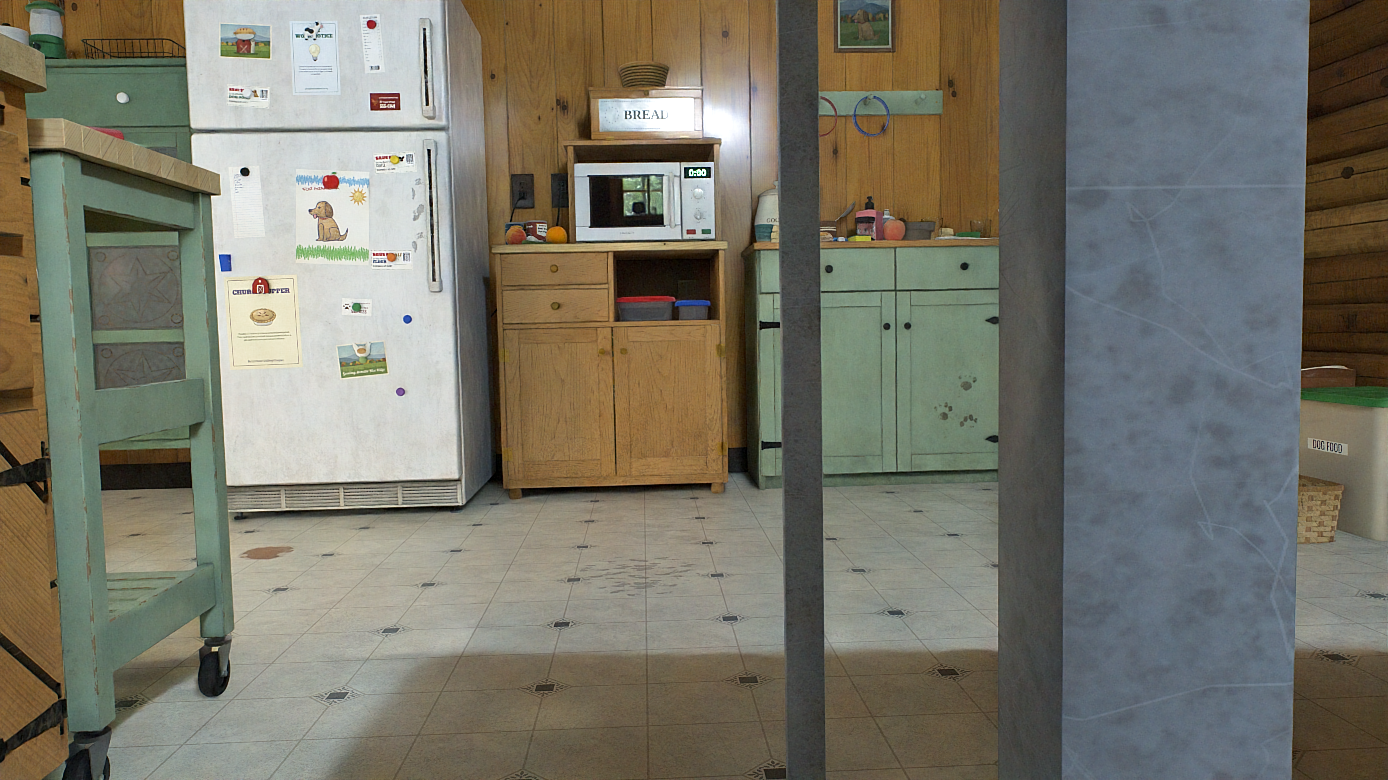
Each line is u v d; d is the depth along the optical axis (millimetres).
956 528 2717
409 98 2898
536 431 3293
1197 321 92
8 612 1004
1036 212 99
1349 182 2974
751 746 1351
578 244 3240
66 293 1176
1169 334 92
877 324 3358
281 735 1421
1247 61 90
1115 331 92
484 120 3671
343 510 3182
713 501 3204
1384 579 2117
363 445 2961
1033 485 102
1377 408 2428
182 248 1534
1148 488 93
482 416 3421
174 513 3191
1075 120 91
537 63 3666
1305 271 3181
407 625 1935
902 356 3365
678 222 3335
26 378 1047
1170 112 91
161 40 3594
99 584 1221
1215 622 94
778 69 559
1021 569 107
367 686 1609
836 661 1680
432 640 1839
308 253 2914
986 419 3399
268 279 2913
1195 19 90
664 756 1326
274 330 2923
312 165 2897
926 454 3393
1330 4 3037
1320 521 2442
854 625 1875
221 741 1404
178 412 1462
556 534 2748
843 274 3336
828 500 3179
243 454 2945
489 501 3290
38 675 1059
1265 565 93
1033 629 103
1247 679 94
